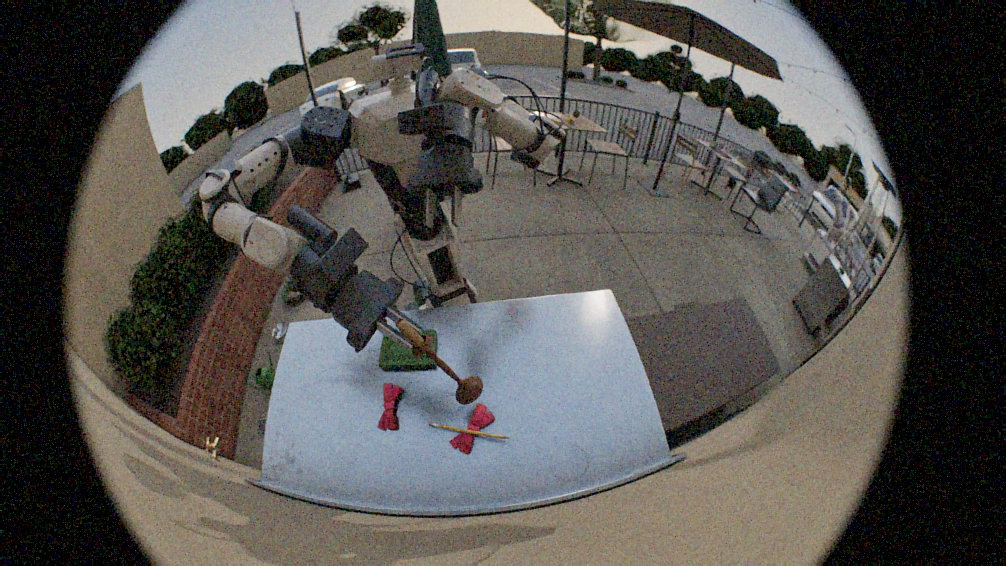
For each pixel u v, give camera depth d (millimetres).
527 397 553
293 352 624
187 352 1028
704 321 998
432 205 404
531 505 368
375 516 334
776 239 2397
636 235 2222
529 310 693
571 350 617
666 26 1437
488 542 189
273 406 521
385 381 581
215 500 119
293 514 213
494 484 442
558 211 2436
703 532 72
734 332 944
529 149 511
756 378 780
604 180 2891
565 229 2260
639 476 376
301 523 181
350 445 483
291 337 654
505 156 3295
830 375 142
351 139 502
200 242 1229
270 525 132
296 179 2316
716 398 770
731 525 59
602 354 606
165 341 824
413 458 474
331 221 2535
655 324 1008
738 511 68
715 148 2435
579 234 2217
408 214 737
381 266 2046
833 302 978
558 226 2287
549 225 2297
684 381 838
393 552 150
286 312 1790
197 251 1288
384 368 594
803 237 2601
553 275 1925
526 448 485
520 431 508
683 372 862
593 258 2030
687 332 971
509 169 3024
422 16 1209
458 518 348
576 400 541
